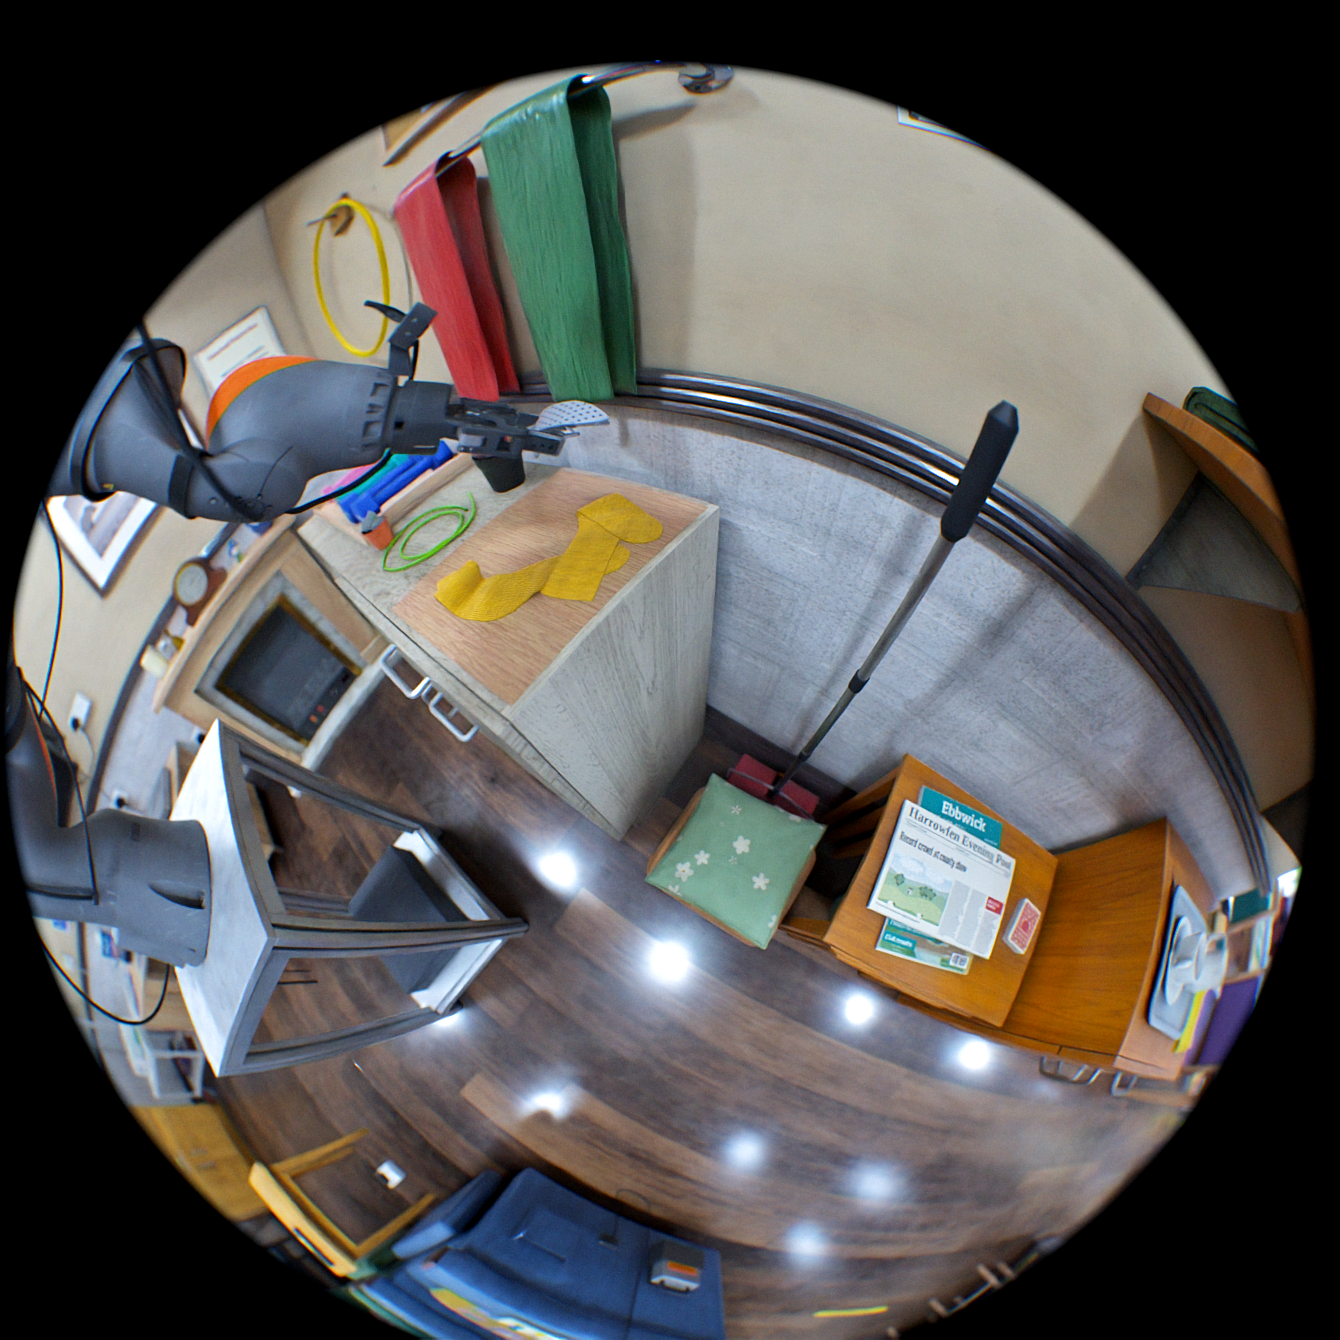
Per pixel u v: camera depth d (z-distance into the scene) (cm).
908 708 57.6
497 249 20.4
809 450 34.7
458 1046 78.1
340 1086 62.1
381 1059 72.0
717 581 64.1
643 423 43.7
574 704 43.1
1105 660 23.8
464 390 39.9
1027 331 8.1
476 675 37.0
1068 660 28.7
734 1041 78.8
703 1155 60.5
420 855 91.9
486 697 35.8
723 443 40.4
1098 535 16.7
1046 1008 27.6
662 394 36.0
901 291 13.0
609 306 26.3
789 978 85.7
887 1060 68.8
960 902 44.6
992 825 50.0
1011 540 24.7
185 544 46.4
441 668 38.2
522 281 20.8
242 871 23.9
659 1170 58.1
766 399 30.4
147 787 51.2
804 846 67.1
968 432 21.0
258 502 14.3
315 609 103.6
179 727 66.7
